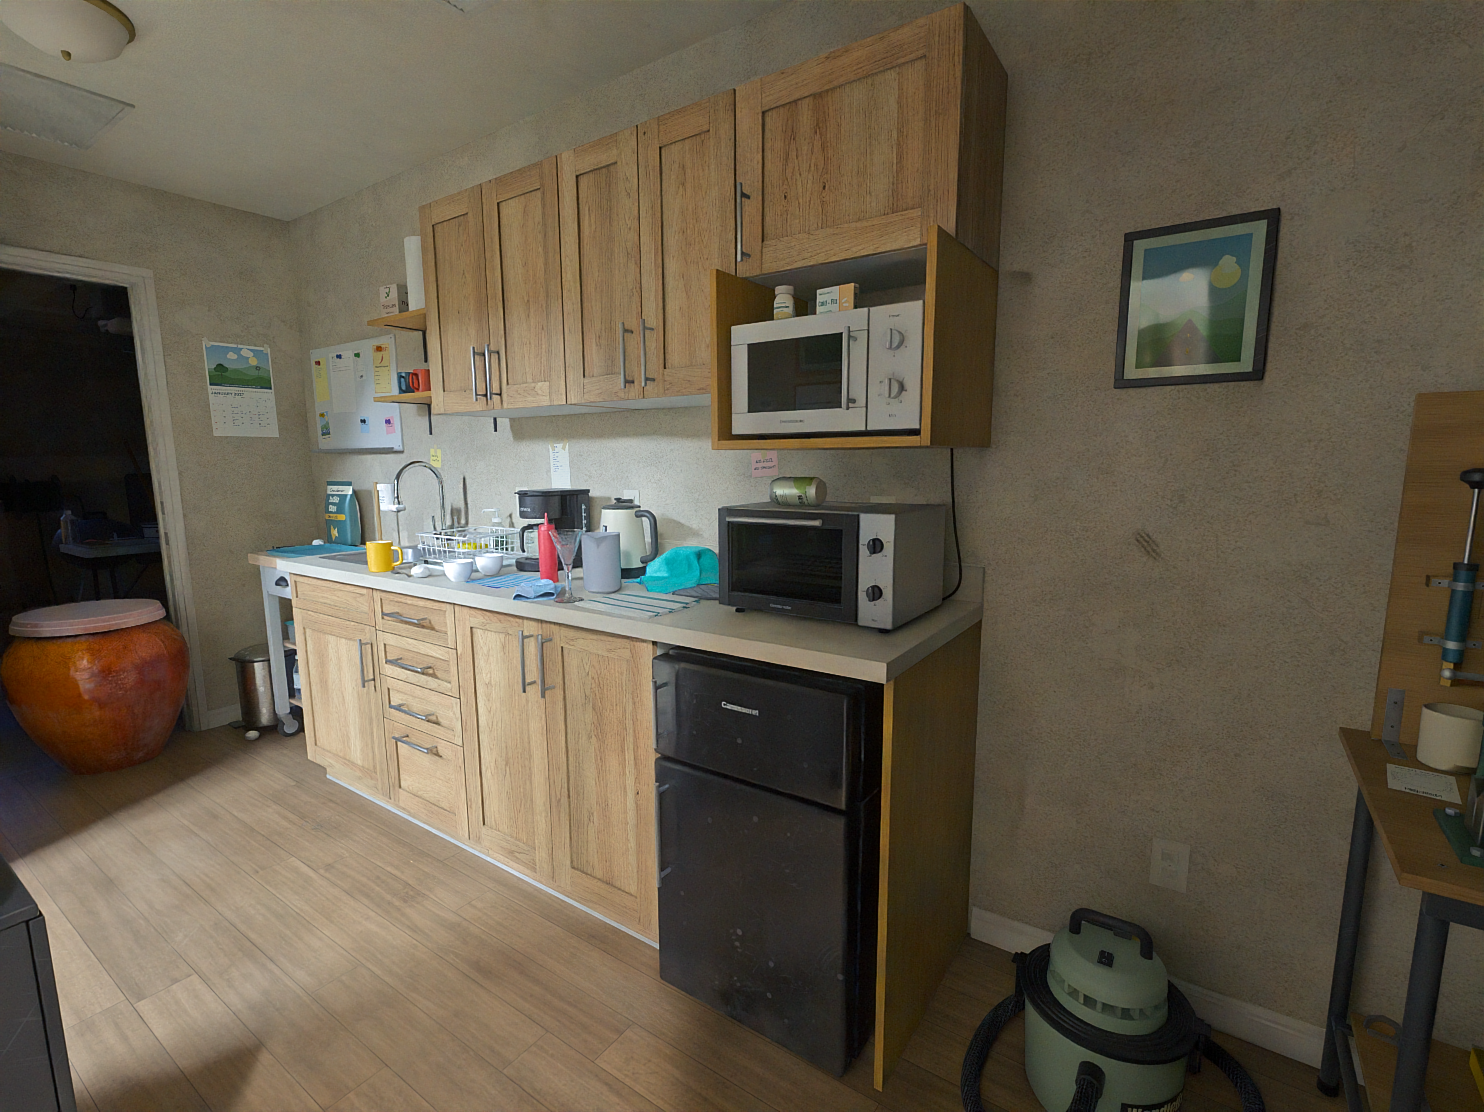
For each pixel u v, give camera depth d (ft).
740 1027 5.125
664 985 5.540
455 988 5.528
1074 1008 4.306
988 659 5.723
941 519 5.206
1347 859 4.546
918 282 5.581
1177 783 5.052
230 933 6.197
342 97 7.501
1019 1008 5.187
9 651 8.873
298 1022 5.206
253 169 9.325
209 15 6.106
